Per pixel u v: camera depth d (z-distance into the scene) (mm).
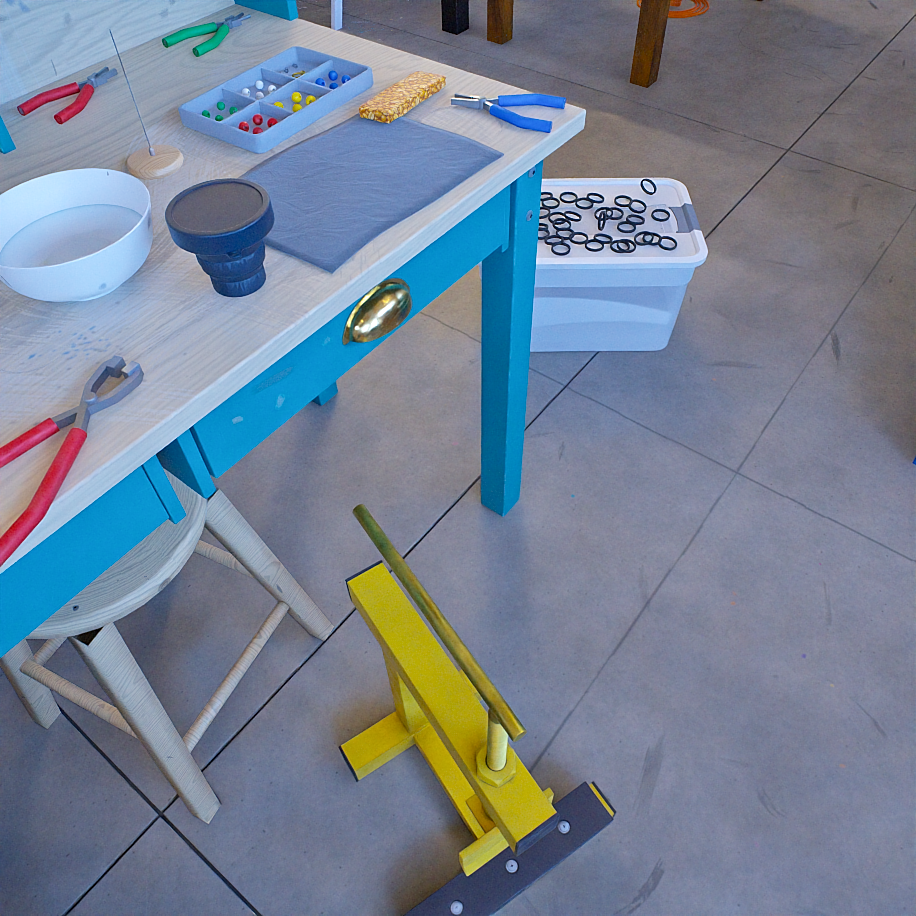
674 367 1675
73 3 921
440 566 1362
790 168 2197
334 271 680
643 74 2511
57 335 634
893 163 2208
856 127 2347
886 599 1301
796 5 2982
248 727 1182
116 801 1113
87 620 801
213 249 597
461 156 795
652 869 1043
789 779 1115
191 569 1368
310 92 892
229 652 1263
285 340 637
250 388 680
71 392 590
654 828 1077
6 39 881
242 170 797
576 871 1043
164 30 1031
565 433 1558
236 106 880
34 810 1106
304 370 730
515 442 1289
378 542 770
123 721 995
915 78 2560
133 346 623
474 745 809
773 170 2191
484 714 830
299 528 1420
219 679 1233
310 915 1015
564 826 1029
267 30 1033
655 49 2446
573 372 1671
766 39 2776
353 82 882
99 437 560
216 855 1065
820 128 2345
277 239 710
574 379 1657
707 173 2185
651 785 1114
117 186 685
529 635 1273
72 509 537
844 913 1002
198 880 1044
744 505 1434
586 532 1402
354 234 712
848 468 1485
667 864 1046
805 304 1805
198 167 803
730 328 1754
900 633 1260
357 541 1400
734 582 1329
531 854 1008
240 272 636
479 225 863
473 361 1700
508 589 1329
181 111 843
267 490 1479
